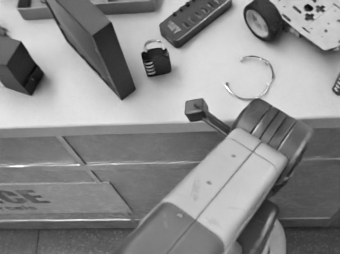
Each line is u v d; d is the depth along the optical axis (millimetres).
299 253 1429
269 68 650
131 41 702
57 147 782
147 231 294
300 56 653
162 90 655
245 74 651
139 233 292
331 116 607
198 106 512
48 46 717
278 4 641
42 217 1316
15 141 759
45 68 698
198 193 334
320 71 638
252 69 653
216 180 351
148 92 657
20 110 669
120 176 932
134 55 689
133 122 638
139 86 663
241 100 633
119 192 1047
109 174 921
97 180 950
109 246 1511
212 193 339
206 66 665
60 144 769
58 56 706
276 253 687
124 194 1063
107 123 643
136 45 697
